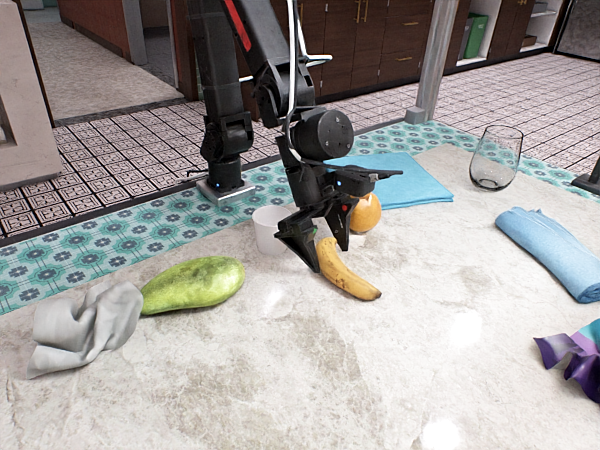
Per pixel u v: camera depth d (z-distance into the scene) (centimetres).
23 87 223.0
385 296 64.1
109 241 72.4
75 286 63.4
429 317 61.0
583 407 50.4
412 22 394.9
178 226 76.8
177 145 299.6
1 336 55.1
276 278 66.3
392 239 75.9
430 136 115.1
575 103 413.2
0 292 61.7
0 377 50.3
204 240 73.3
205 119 77.7
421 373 53.2
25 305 59.9
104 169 267.2
